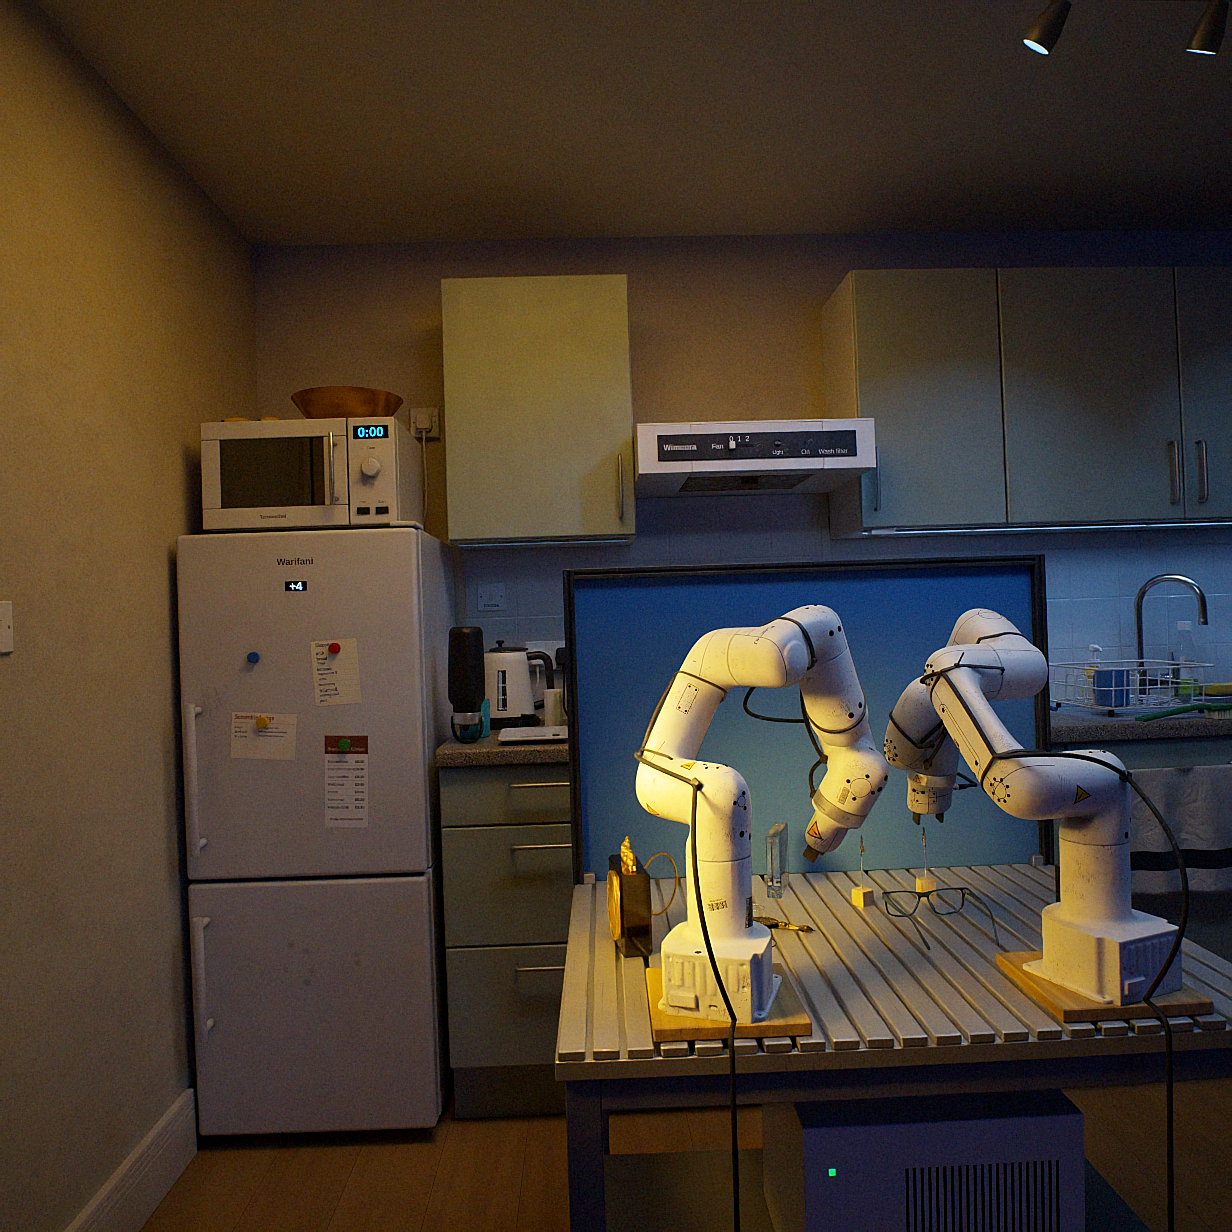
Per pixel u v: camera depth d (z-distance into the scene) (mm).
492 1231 1759
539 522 2385
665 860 1675
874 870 1677
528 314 2387
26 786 1514
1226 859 2091
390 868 2061
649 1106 1020
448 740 2272
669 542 2708
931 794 1467
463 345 2382
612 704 1676
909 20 1737
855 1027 1063
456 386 2381
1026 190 2474
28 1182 1464
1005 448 2425
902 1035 1017
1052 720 2255
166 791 2024
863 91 1978
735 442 2255
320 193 2367
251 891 2052
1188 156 2294
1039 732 1668
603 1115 1621
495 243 2704
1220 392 2439
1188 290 2438
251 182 2292
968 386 2419
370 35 1732
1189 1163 1878
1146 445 2432
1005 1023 1035
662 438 2250
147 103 1922
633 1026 1066
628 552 2705
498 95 1953
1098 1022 1027
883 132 2154
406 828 2063
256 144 2111
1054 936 1105
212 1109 2047
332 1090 2055
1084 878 1091
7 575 1483
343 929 2058
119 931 1796
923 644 1682
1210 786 2090
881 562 1662
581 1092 1020
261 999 2052
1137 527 2644
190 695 2051
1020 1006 1078
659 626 1677
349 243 2687
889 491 2412
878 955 1260
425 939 2064
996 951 1256
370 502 2138
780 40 1791
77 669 1683
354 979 2058
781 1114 1309
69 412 1681
